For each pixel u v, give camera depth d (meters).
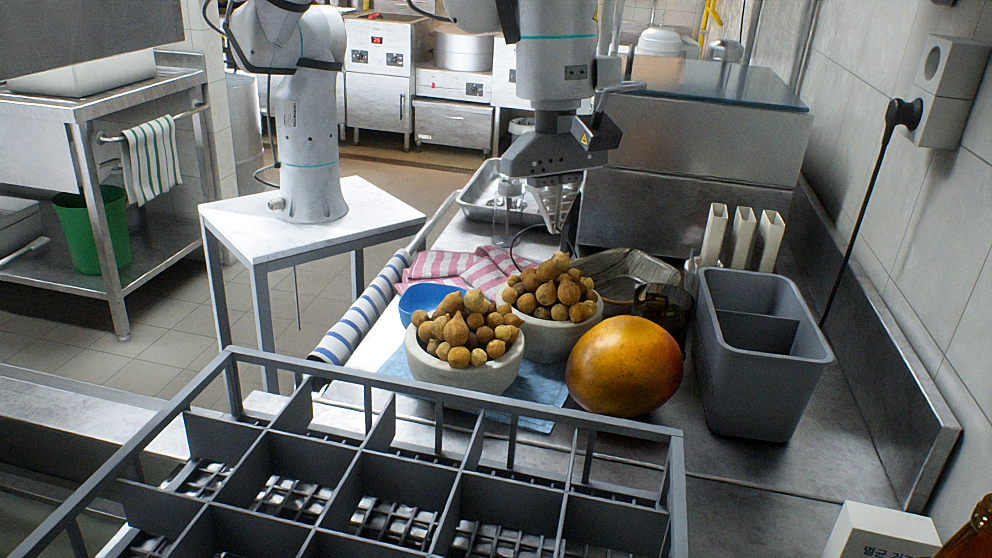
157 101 2.669
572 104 0.805
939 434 0.660
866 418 0.841
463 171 4.300
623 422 0.665
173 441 0.744
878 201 0.969
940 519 0.671
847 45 1.220
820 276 1.113
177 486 0.669
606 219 1.226
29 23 0.455
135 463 0.602
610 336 0.792
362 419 0.798
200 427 0.662
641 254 1.153
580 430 0.803
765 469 0.758
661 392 0.781
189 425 0.664
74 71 2.054
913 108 0.774
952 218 0.744
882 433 0.788
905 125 0.792
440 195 3.875
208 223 1.430
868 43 1.107
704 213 1.180
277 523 0.547
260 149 3.266
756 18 2.152
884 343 0.822
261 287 1.281
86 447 0.888
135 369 2.235
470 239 1.283
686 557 0.521
